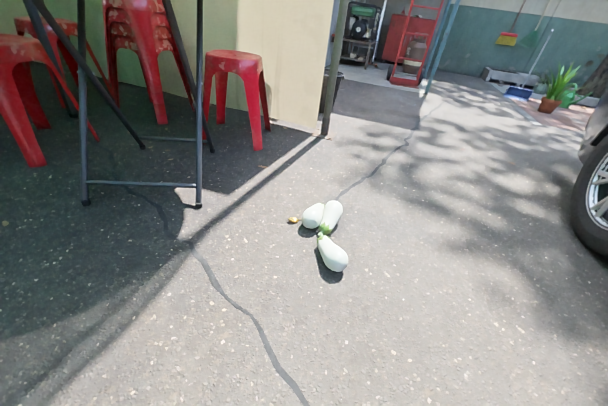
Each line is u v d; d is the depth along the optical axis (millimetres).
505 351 743
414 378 658
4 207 960
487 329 791
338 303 803
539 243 1160
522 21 4714
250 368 633
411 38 4917
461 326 789
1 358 592
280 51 1683
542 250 1124
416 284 896
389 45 5075
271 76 1792
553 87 3202
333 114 2282
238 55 1434
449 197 1387
